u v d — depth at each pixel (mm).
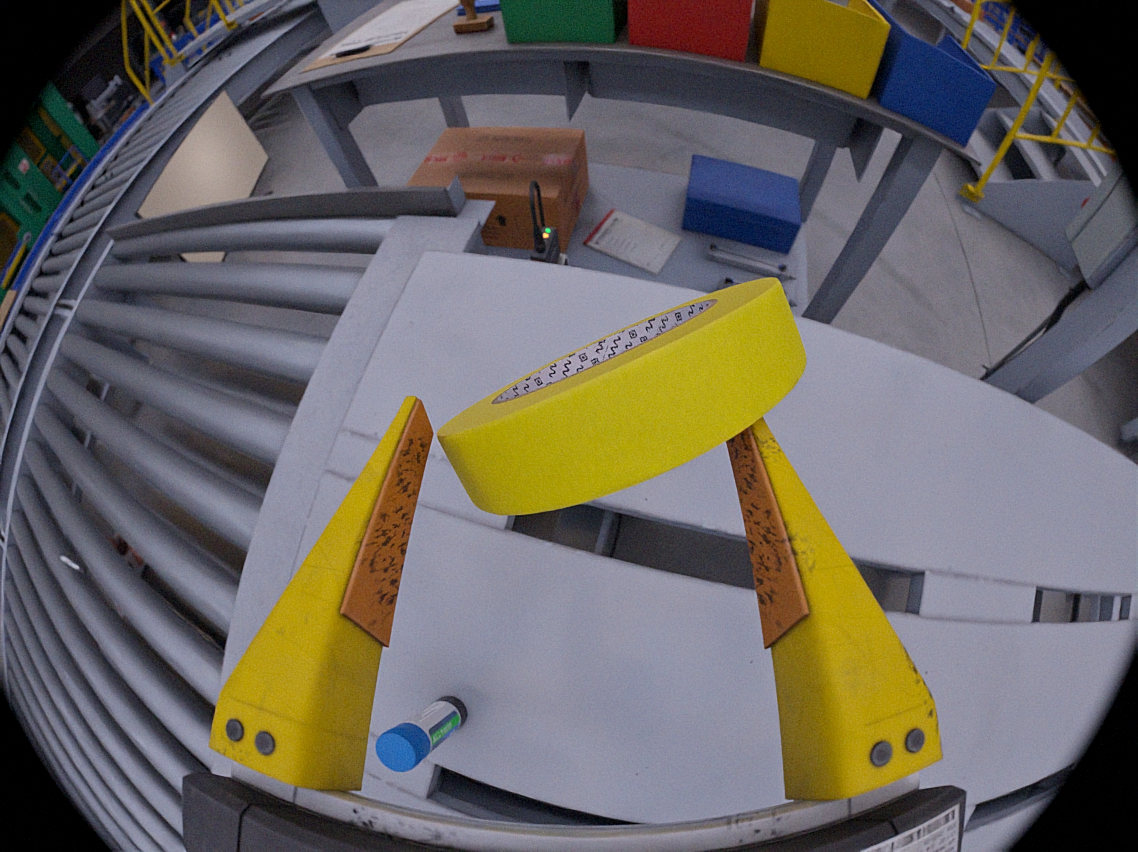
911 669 53
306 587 74
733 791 229
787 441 313
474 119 1717
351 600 74
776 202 943
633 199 1132
